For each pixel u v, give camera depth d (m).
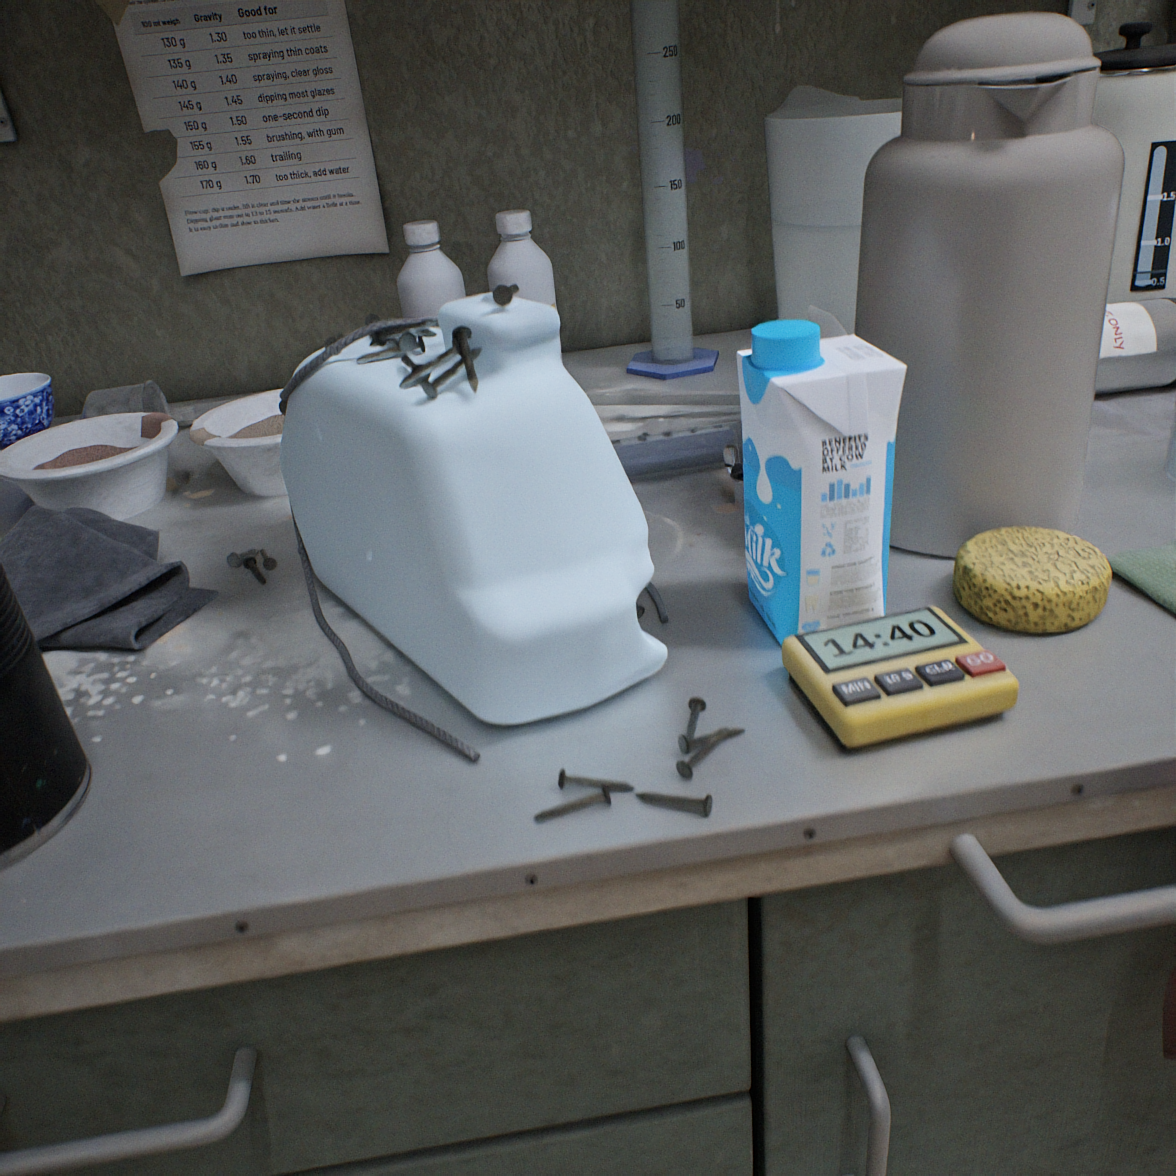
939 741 0.413
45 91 0.829
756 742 0.423
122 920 0.367
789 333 0.426
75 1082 0.436
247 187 0.880
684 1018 0.468
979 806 0.390
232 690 0.498
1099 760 0.393
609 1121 0.506
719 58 0.882
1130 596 0.497
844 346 0.455
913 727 0.406
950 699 0.405
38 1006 0.378
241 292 0.924
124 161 0.861
